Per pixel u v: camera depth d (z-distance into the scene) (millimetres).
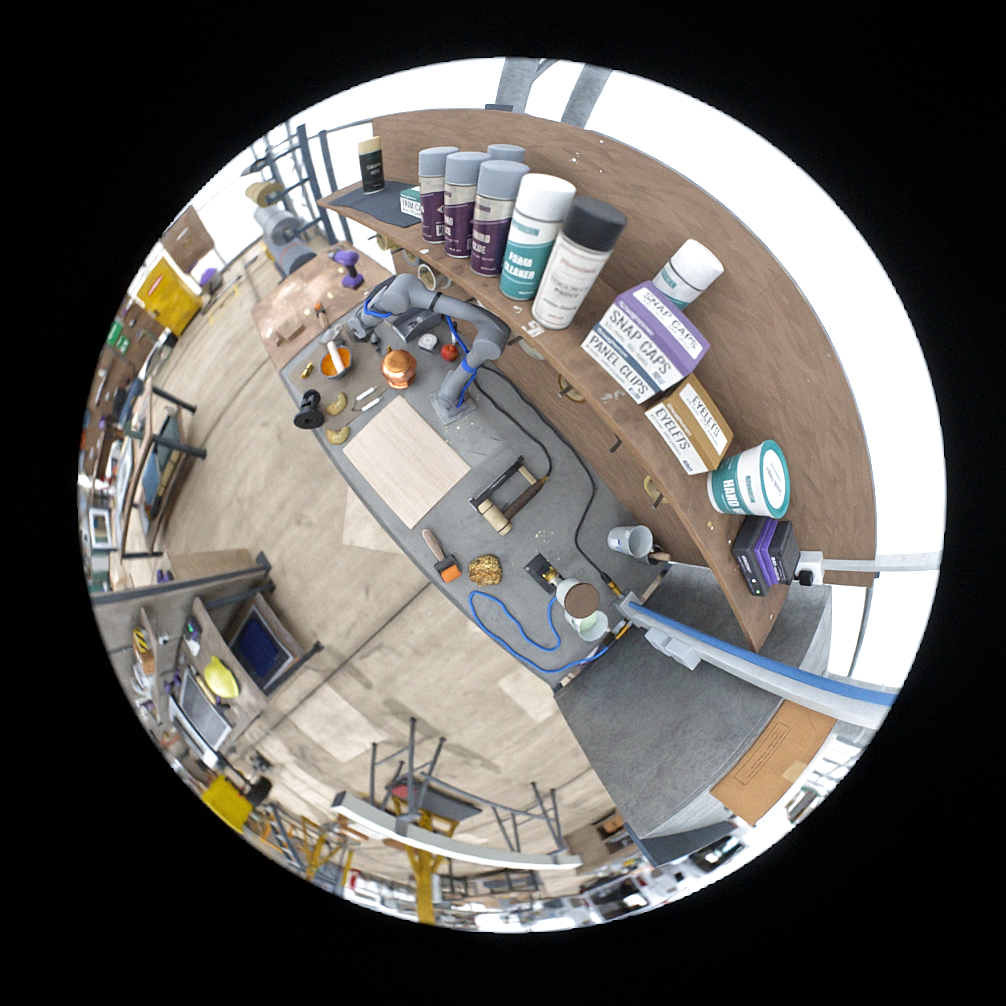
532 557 948
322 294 891
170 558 614
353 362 899
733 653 384
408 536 886
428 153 142
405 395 925
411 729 1461
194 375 1373
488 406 970
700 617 725
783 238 154
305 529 1605
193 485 1360
